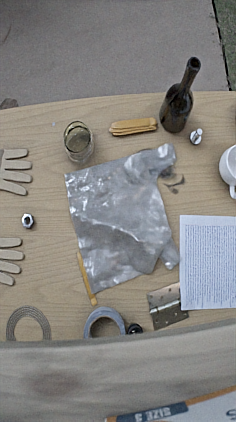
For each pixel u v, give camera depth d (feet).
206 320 2.420
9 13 5.909
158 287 2.444
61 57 5.786
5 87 5.669
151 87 5.756
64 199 2.511
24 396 0.662
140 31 5.922
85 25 5.903
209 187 2.566
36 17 5.905
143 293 2.434
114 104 2.634
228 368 0.687
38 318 2.369
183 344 0.692
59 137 2.579
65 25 5.891
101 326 2.389
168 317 2.403
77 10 5.951
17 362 0.672
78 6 5.966
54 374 0.672
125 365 0.682
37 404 0.660
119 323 2.255
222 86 5.800
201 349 0.692
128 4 6.008
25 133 2.575
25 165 2.515
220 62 5.897
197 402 0.646
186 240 2.499
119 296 2.425
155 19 5.977
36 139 2.571
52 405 0.662
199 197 2.552
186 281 2.452
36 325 2.369
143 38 5.901
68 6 5.960
